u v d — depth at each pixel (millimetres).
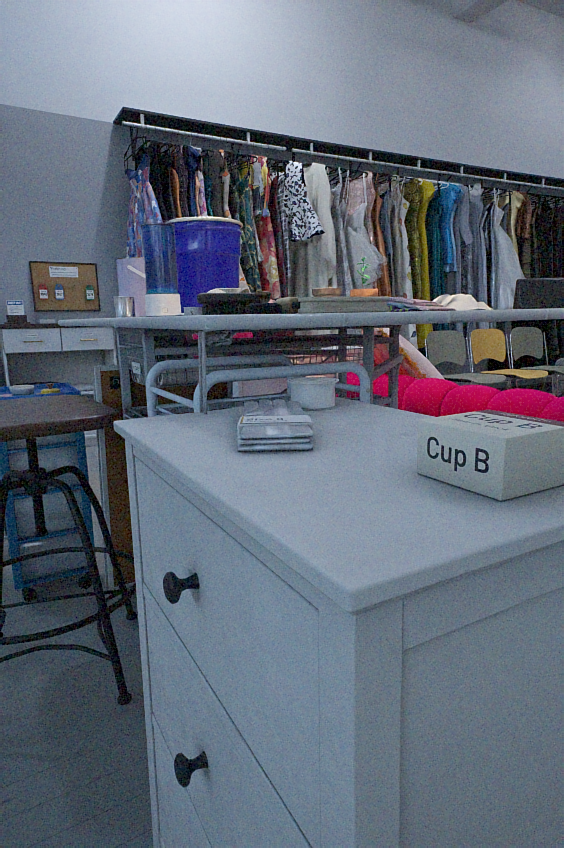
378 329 2432
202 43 4345
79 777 1132
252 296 938
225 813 562
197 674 595
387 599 300
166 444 626
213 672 548
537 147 6388
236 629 478
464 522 375
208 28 4350
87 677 1439
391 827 350
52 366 4153
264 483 471
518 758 421
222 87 4475
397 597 313
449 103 5651
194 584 557
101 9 3967
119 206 4226
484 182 6070
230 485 468
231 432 685
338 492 443
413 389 2301
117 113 4119
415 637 337
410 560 318
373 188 4817
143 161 3803
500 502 413
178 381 1538
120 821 1033
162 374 1507
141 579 790
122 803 1069
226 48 4443
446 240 5313
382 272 4930
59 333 3791
